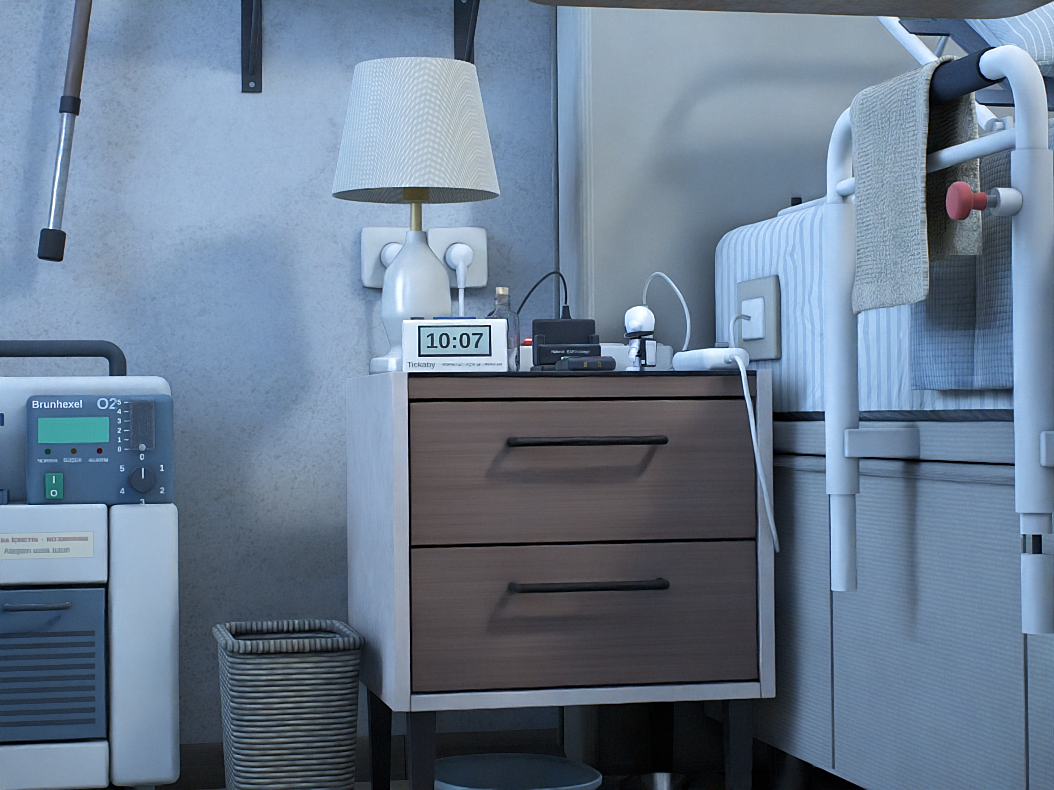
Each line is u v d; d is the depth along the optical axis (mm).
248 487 2906
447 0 2975
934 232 1936
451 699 2359
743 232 2698
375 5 2953
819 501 2381
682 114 2843
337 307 2936
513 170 2991
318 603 2924
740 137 2860
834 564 2098
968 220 1857
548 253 3000
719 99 2855
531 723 2984
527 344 2737
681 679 2420
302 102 2930
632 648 2408
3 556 2515
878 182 1953
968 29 2396
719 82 2855
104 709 2536
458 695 2361
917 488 2106
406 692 2349
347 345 2938
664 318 2834
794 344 2491
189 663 2886
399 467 2351
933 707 2071
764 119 2868
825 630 2365
